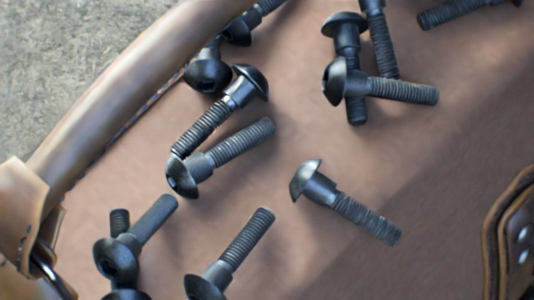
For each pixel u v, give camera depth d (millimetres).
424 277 559
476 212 564
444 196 527
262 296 478
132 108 428
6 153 846
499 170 559
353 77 490
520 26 517
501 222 578
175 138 509
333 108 507
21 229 418
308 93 510
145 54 427
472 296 613
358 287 519
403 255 534
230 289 479
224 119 502
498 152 548
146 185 501
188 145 497
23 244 419
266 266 484
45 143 426
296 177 479
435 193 519
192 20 432
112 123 426
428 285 566
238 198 495
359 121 498
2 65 871
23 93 862
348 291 513
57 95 861
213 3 435
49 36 879
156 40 429
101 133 425
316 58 517
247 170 499
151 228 475
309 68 515
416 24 521
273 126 498
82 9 886
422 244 540
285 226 490
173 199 489
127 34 878
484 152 538
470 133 511
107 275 462
